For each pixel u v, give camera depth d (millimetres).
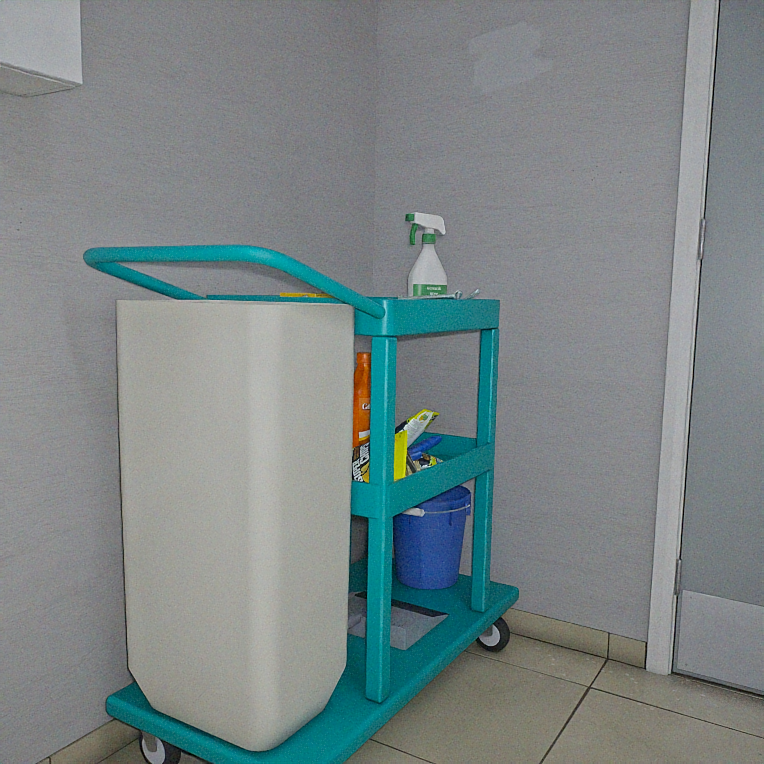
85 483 1375
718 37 1643
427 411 1531
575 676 1809
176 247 1101
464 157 1980
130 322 1229
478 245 1983
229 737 1237
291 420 1148
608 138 1783
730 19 1628
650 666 1837
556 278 1882
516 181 1912
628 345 1805
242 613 1162
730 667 1753
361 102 2041
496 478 2020
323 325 1199
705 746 1538
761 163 1623
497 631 1899
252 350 1100
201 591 1205
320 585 1256
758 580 1705
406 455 1512
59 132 1273
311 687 1260
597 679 1797
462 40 1952
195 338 1155
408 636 1592
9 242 1213
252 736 1200
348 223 2034
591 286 1838
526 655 1910
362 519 2221
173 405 1195
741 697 1729
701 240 1691
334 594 1296
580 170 1825
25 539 1280
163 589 1253
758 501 1690
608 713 1652
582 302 1853
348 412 1282
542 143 1868
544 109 1857
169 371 1192
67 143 1288
